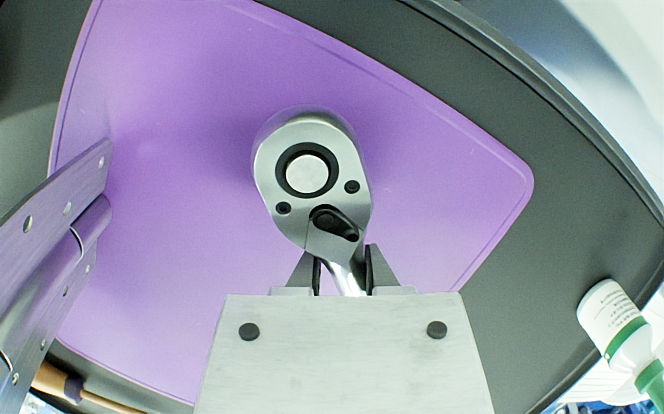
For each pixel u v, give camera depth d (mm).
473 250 184
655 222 193
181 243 170
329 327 100
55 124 132
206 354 210
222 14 121
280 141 111
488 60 138
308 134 111
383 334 97
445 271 189
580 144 159
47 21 106
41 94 124
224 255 175
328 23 128
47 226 98
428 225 174
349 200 125
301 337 97
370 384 83
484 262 191
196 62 130
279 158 114
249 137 148
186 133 144
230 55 130
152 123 140
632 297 233
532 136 156
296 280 139
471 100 147
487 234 180
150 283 181
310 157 113
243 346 94
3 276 70
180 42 125
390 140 153
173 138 144
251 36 127
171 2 115
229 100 139
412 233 176
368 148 154
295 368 88
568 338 242
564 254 195
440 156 158
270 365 89
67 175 103
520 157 161
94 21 112
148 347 207
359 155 118
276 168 116
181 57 128
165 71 130
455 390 80
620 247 199
